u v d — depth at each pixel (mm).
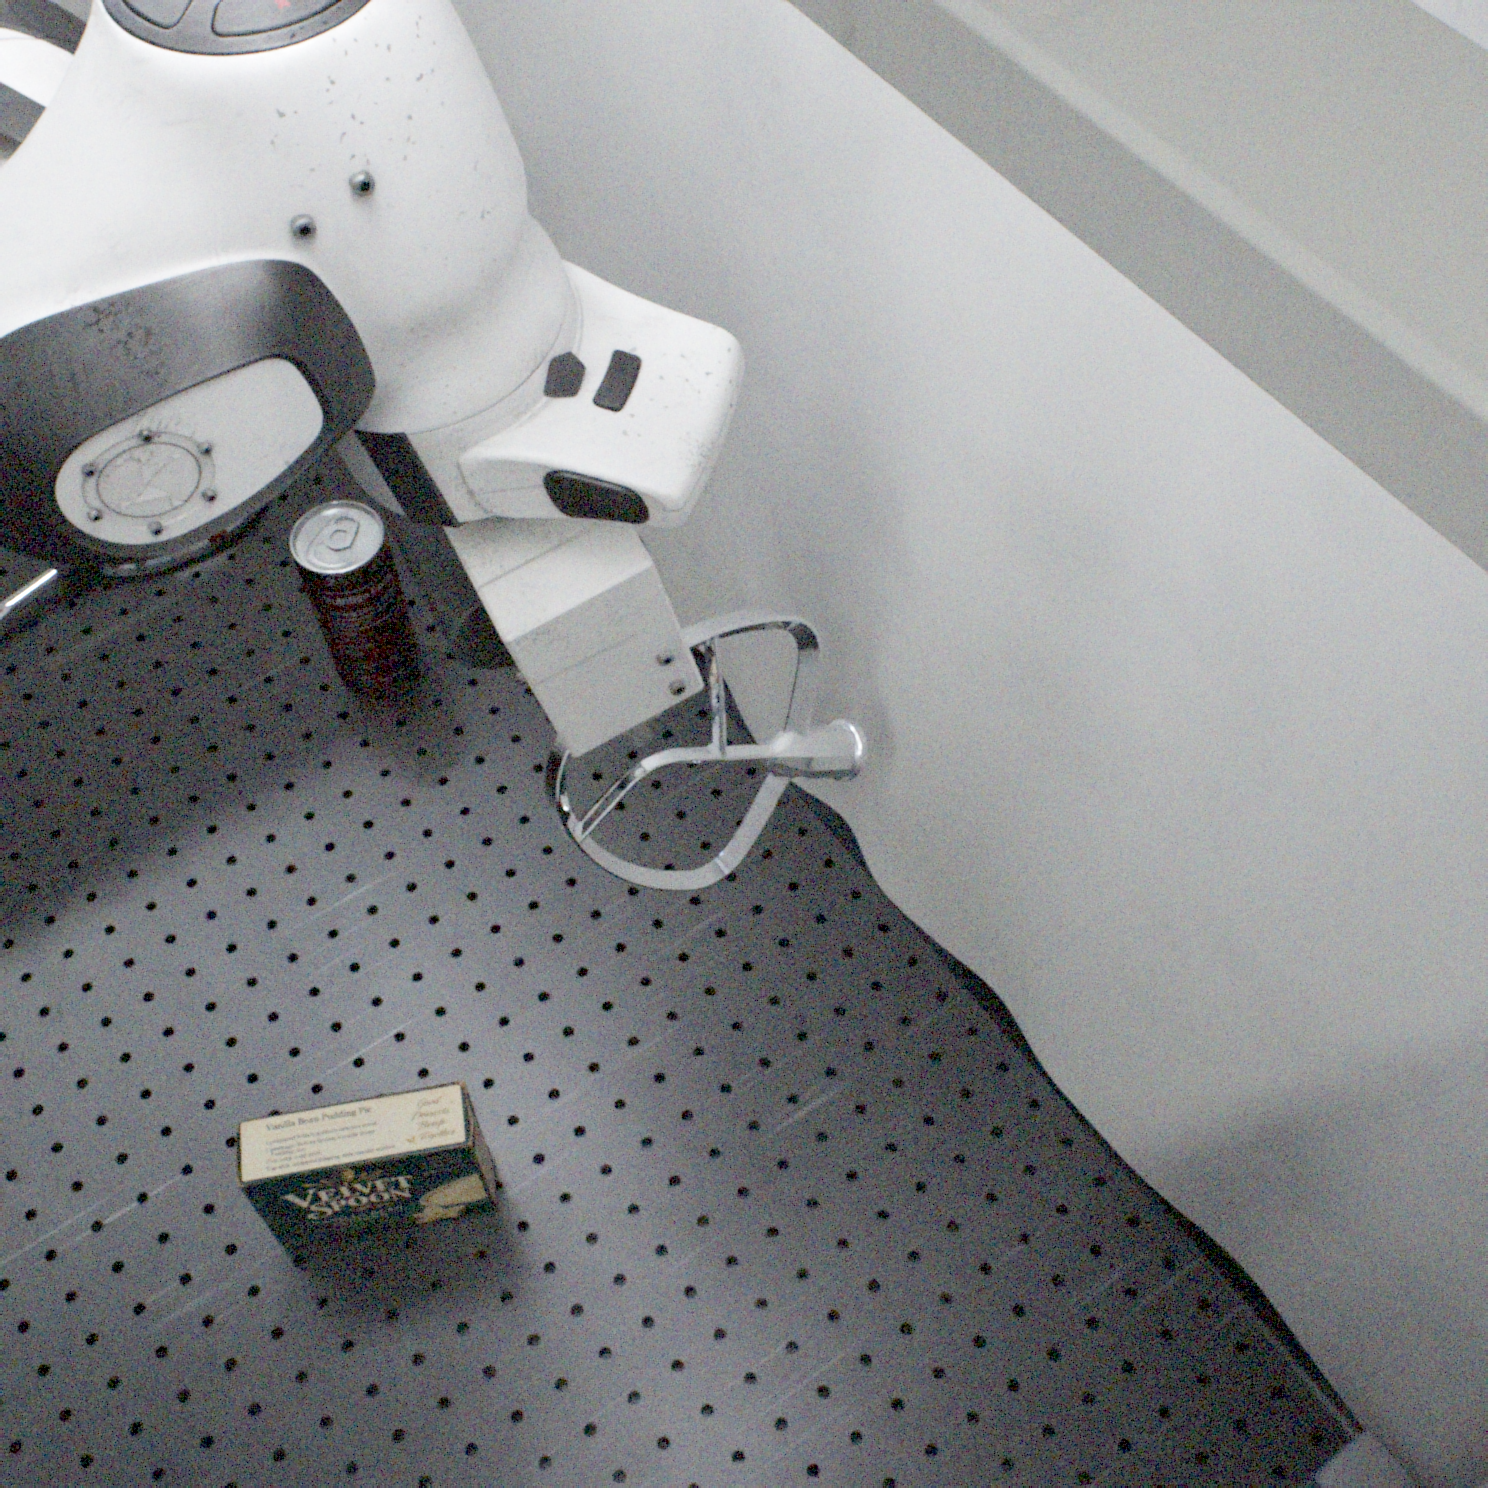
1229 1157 793
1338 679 539
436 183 433
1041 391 595
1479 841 528
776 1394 828
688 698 1050
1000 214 559
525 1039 930
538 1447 817
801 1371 834
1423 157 152
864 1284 856
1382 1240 714
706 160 728
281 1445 819
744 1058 922
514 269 479
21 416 412
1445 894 556
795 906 971
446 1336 846
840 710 917
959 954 947
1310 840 597
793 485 802
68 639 1083
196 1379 837
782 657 924
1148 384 551
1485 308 141
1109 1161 888
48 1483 812
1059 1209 884
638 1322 848
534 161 877
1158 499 579
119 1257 870
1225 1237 853
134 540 452
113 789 1022
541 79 818
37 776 1027
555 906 974
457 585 587
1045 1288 853
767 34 622
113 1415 828
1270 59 160
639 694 606
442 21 422
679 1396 828
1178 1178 849
